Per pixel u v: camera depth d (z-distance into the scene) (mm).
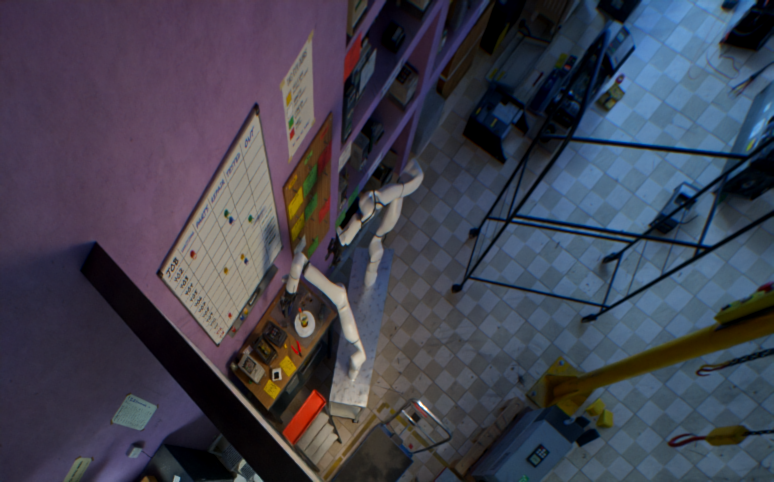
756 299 1264
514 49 2411
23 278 914
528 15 2418
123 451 1913
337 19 1200
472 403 2593
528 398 2491
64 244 943
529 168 2445
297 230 1858
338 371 2193
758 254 2127
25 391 1146
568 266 2400
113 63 776
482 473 2319
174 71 888
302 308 2071
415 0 1574
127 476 2149
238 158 1226
